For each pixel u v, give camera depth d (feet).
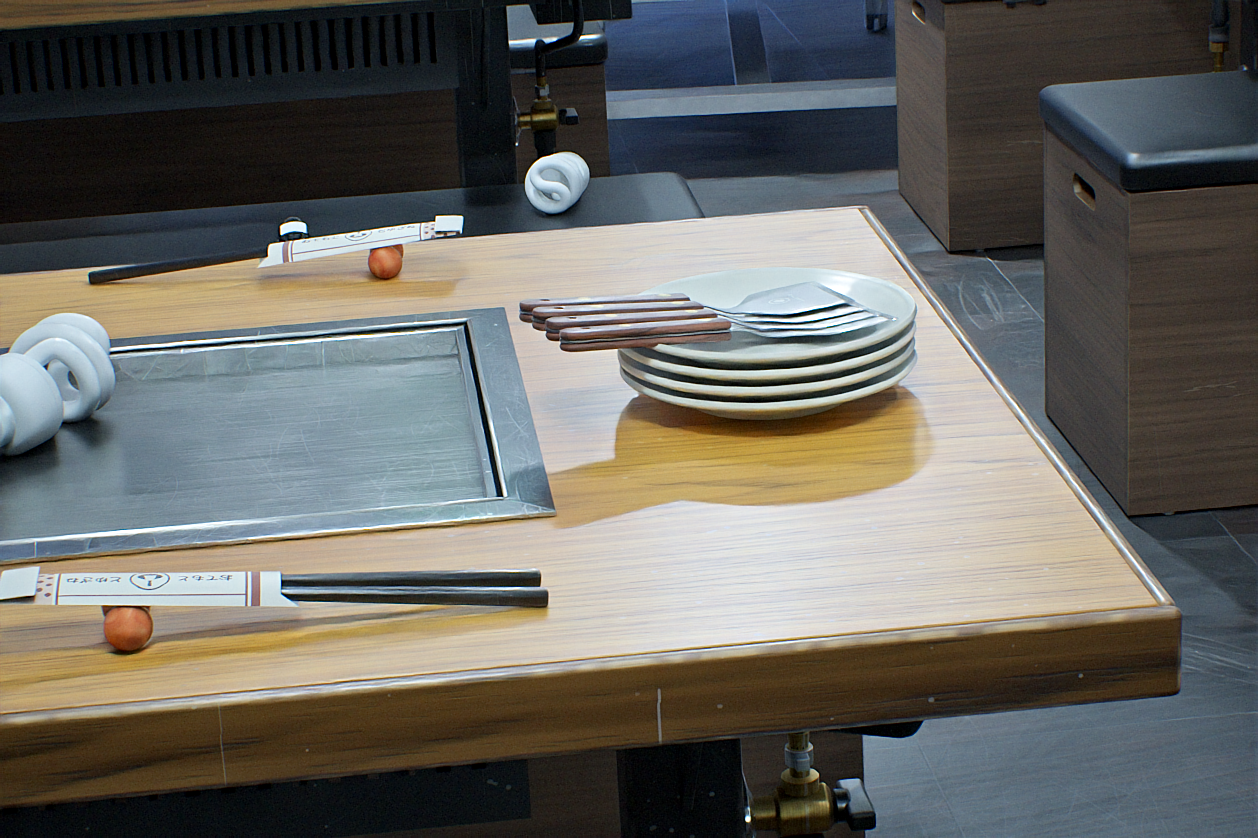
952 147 14.073
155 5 9.550
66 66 10.810
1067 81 14.034
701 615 4.120
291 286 5.880
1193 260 10.396
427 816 4.750
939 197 14.354
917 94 14.684
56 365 5.287
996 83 13.996
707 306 5.030
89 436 5.175
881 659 4.020
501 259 5.992
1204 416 10.595
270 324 5.628
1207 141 10.365
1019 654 4.041
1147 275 10.394
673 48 19.434
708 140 16.827
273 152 12.867
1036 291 13.555
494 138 10.975
